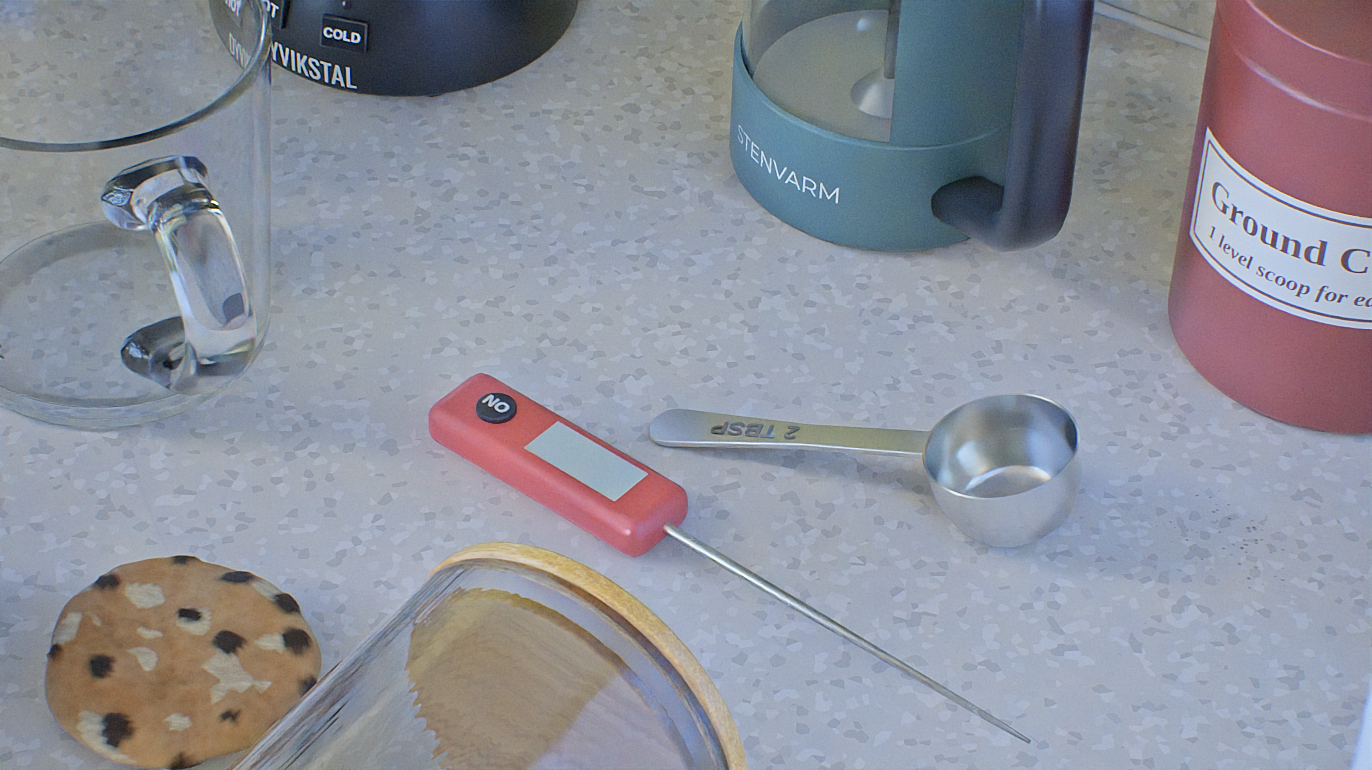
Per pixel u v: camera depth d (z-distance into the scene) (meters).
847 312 1.040
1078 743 0.910
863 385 1.015
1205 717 0.918
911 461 0.991
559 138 1.101
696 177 1.088
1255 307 0.983
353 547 0.957
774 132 1.047
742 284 1.049
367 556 0.955
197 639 0.913
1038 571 0.958
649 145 1.100
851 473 0.986
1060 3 0.944
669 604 0.944
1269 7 0.931
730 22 1.152
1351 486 0.988
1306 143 0.939
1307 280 0.966
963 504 0.944
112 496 0.970
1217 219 0.981
